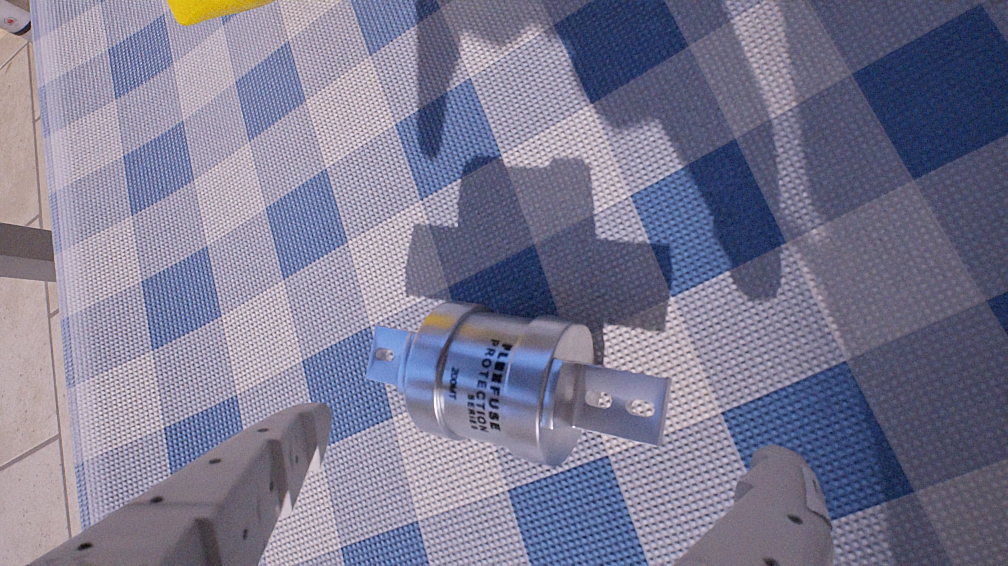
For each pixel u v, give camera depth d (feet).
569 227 0.469
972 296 0.352
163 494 0.263
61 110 0.761
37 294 5.156
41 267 1.790
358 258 0.552
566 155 0.480
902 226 0.374
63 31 0.800
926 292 0.363
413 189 0.538
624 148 0.461
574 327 0.390
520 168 0.496
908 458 0.353
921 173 0.374
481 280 0.494
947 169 0.368
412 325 0.515
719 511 0.391
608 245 0.453
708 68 0.443
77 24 0.796
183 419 0.600
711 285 0.417
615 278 0.447
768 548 0.231
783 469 0.286
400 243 0.535
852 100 0.398
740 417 0.395
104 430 0.624
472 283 0.497
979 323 0.349
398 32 0.577
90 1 0.800
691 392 0.411
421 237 0.526
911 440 0.354
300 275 0.578
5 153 5.806
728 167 0.425
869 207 0.383
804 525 0.245
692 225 0.429
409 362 0.398
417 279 0.521
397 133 0.557
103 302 0.667
